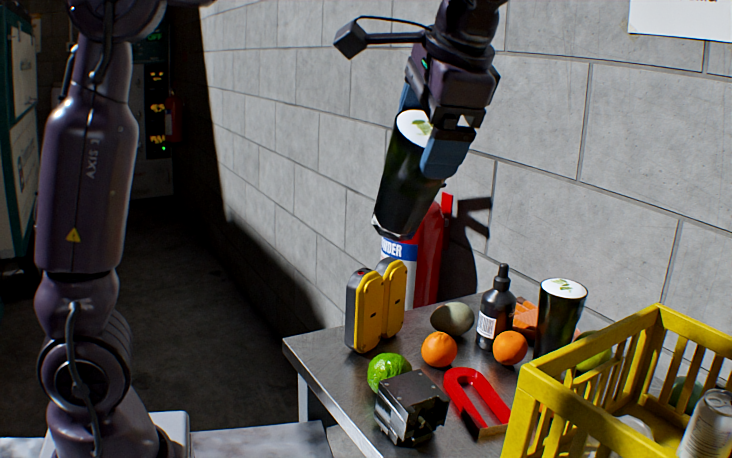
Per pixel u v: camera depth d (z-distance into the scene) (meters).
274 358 2.386
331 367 0.815
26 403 1.862
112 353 0.399
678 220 0.753
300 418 0.930
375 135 1.541
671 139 0.744
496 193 1.130
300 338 0.895
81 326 0.382
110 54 0.341
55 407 0.401
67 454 0.402
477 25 0.432
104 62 0.332
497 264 1.155
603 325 0.911
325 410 0.913
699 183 0.711
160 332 2.529
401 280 0.880
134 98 4.261
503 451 0.560
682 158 0.732
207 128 3.380
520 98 1.026
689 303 0.747
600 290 0.911
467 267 1.249
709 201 0.699
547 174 0.994
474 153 1.175
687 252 0.744
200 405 2.010
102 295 0.389
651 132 0.776
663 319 0.657
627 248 0.849
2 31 1.706
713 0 0.629
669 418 0.655
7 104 1.815
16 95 1.957
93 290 0.384
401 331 0.934
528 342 0.905
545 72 0.957
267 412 2.006
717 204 0.687
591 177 0.900
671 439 0.618
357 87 1.597
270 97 2.270
